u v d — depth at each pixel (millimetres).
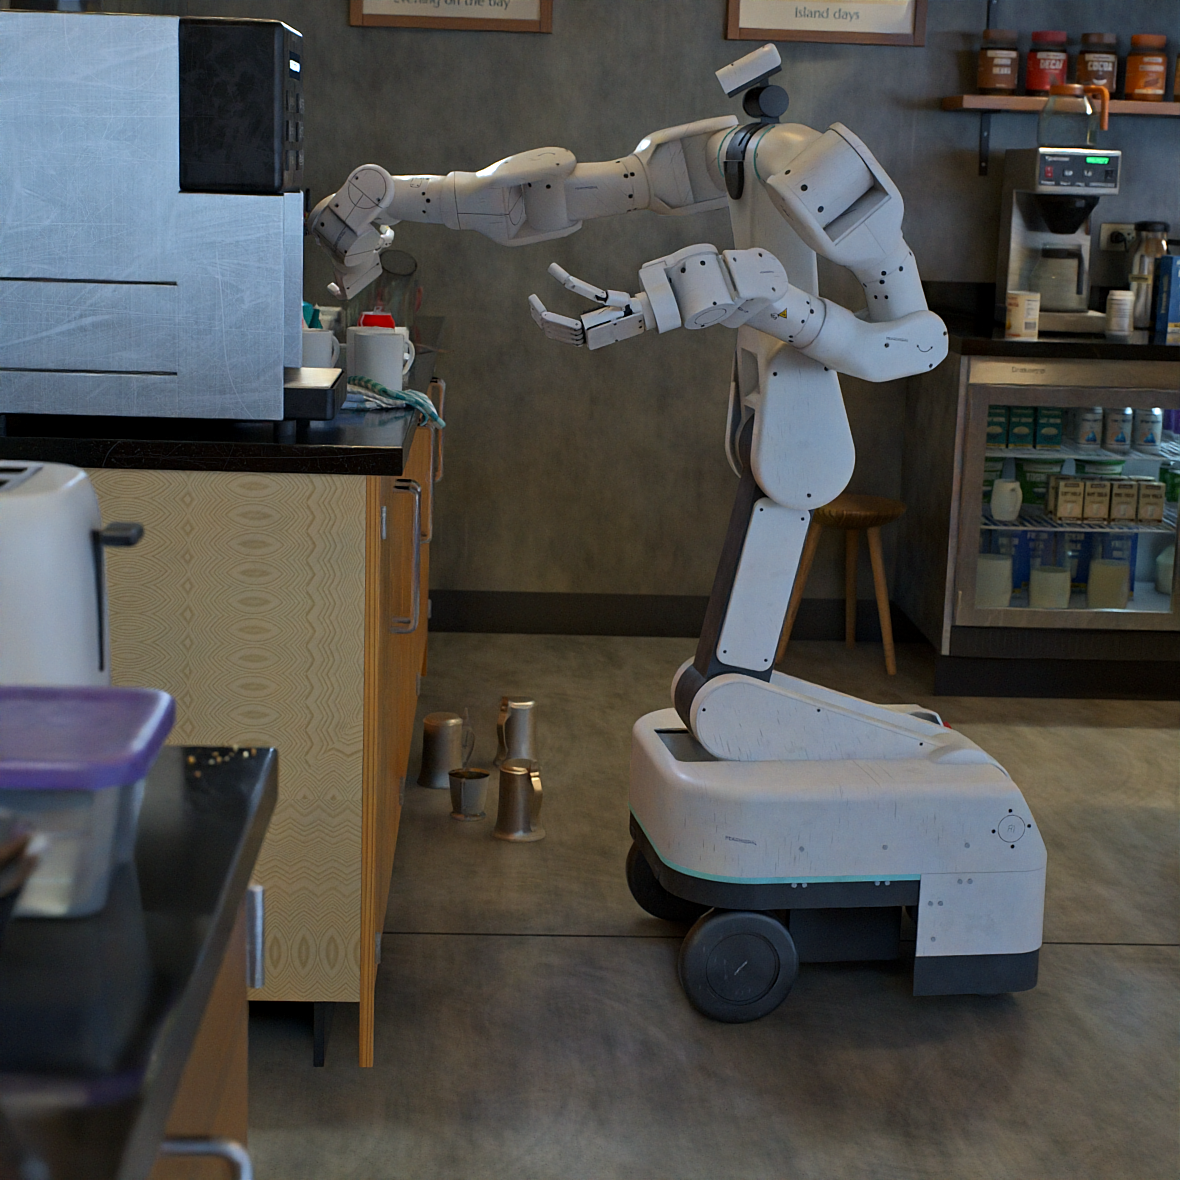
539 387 5830
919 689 5481
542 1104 3007
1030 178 5350
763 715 3368
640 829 3526
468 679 5427
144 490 2931
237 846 1235
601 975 3490
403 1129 2916
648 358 5828
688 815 3265
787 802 3231
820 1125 2971
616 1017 3321
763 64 3203
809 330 3078
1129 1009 3421
